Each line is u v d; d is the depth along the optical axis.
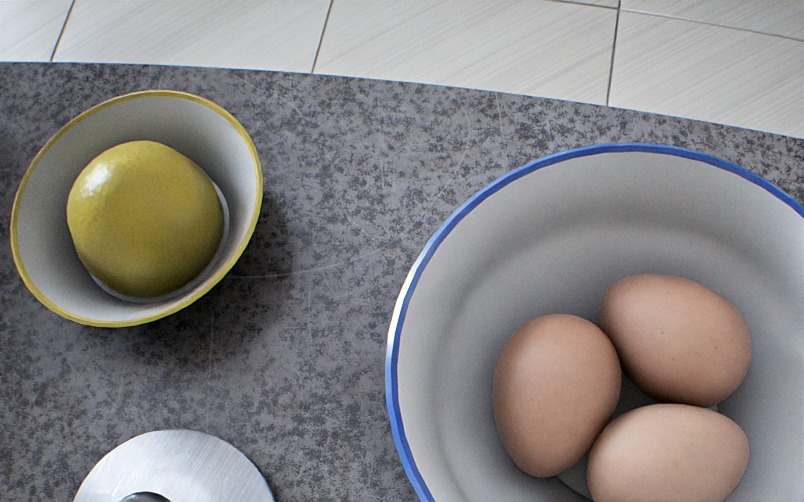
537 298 0.334
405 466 0.281
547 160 0.298
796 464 0.316
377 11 1.389
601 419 0.306
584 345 0.301
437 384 0.315
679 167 0.303
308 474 0.342
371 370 0.349
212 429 0.345
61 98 0.371
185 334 0.351
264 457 0.343
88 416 0.346
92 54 1.381
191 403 0.346
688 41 1.381
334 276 0.355
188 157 0.355
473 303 0.323
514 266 0.327
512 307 0.331
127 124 0.344
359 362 0.349
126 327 0.352
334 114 0.368
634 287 0.311
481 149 0.365
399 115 0.368
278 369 0.349
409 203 0.361
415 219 0.359
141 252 0.321
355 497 0.340
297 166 0.364
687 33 1.383
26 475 0.342
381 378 0.348
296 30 1.383
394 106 0.368
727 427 0.304
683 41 1.381
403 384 0.289
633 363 0.311
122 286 0.336
